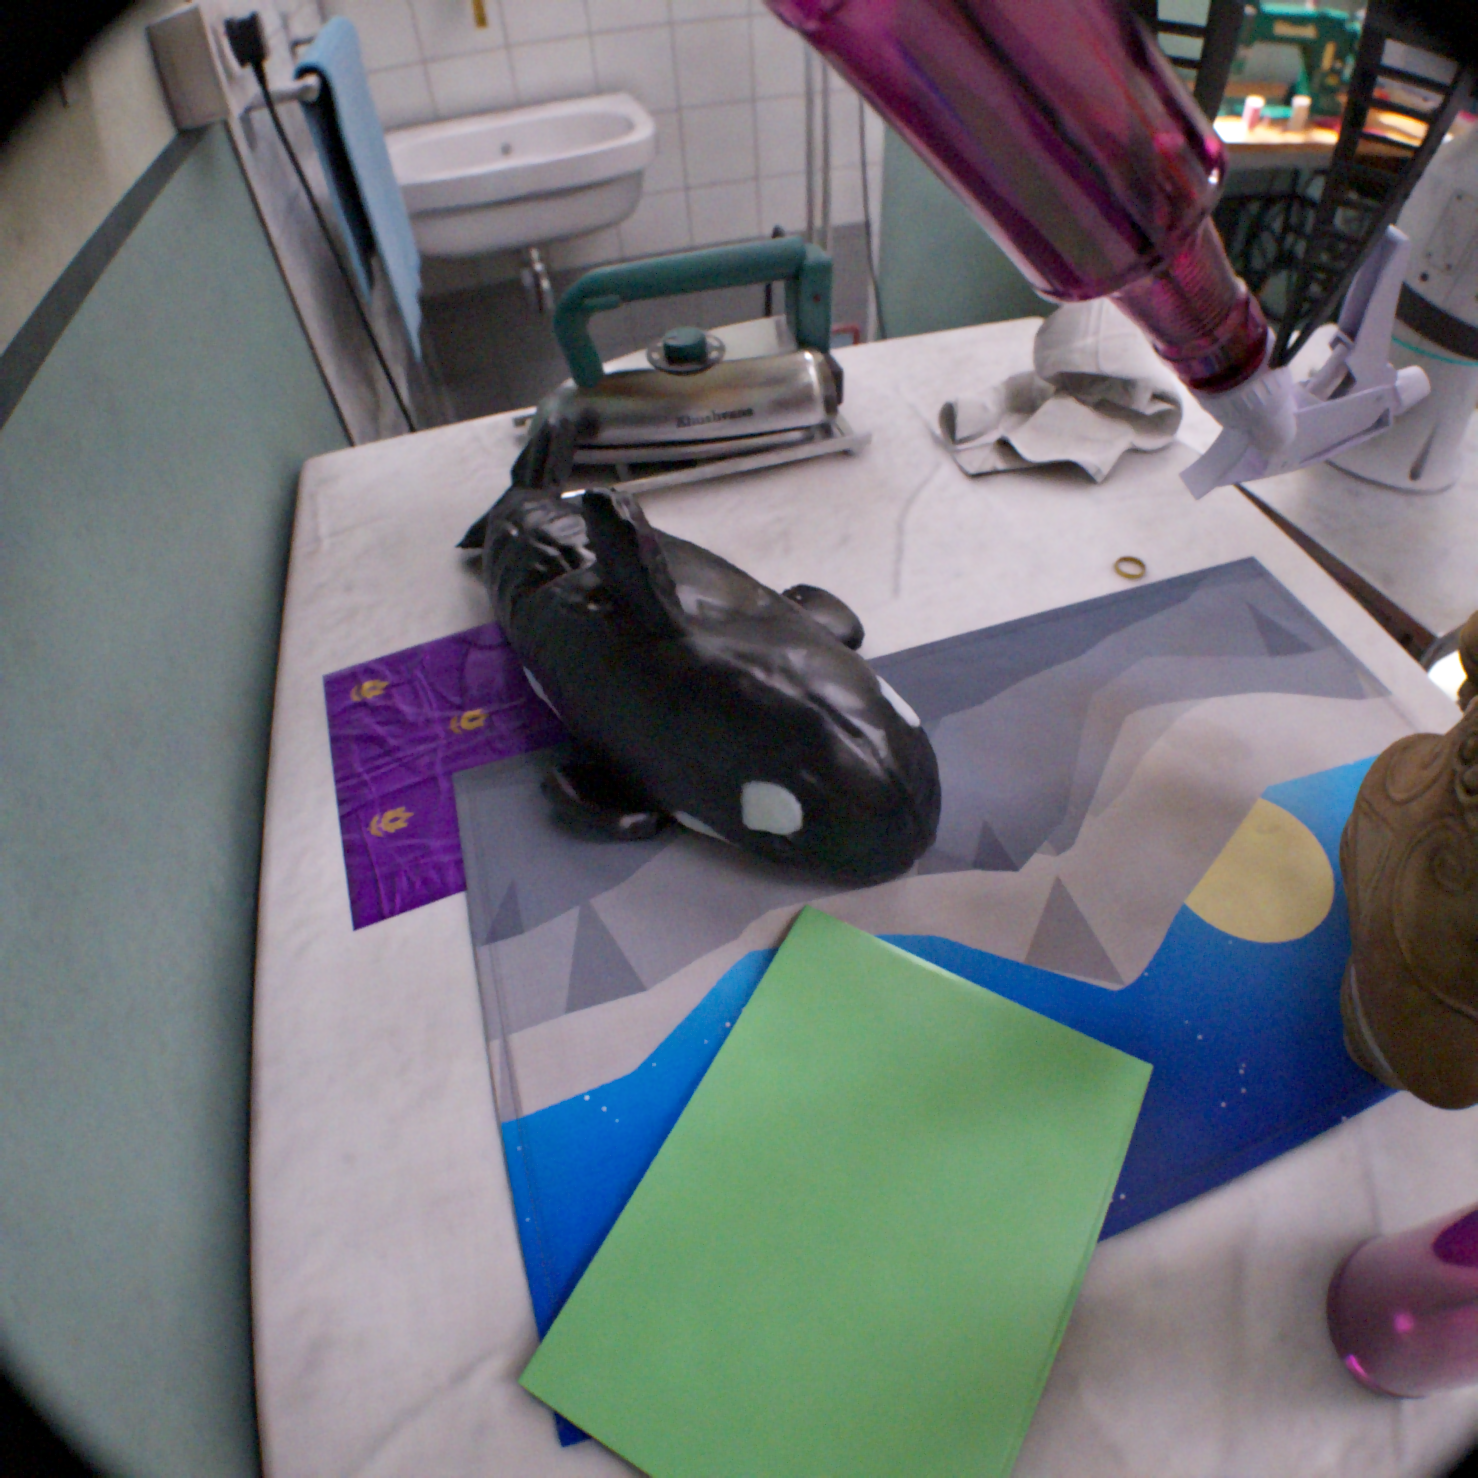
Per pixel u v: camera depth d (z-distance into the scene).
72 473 0.365
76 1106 0.271
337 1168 0.354
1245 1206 0.331
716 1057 0.369
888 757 0.387
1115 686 0.507
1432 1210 0.322
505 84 1.435
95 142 0.420
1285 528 0.701
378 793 0.482
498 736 0.505
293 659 0.554
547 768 0.461
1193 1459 0.276
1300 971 0.391
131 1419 0.236
